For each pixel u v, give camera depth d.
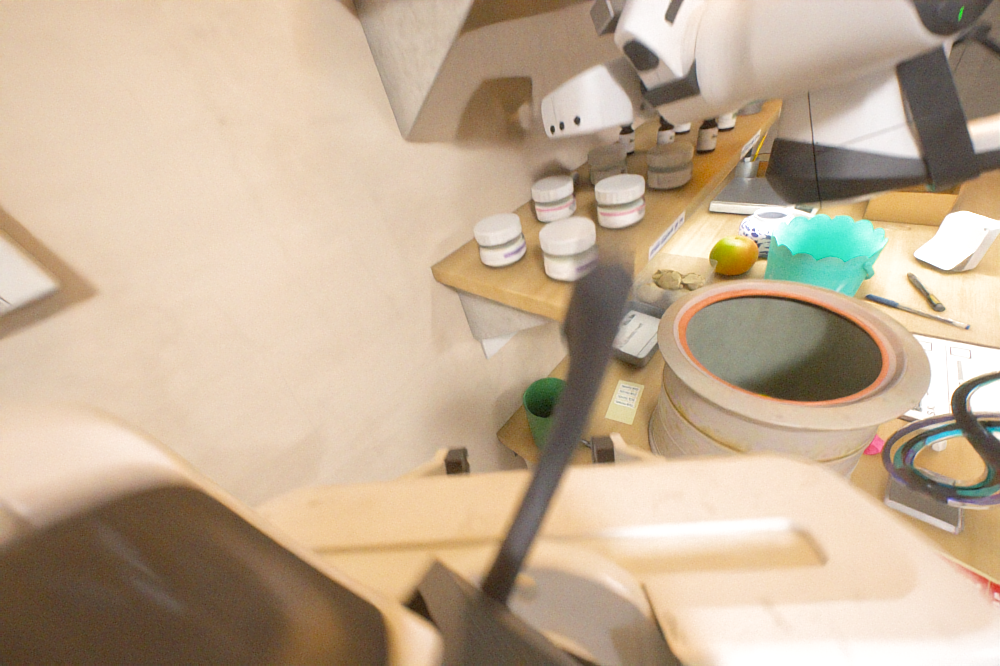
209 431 0.343
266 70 0.296
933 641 0.062
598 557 0.078
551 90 0.545
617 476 0.124
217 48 0.272
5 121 0.215
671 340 0.465
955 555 0.423
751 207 1.081
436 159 0.436
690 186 0.476
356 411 0.457
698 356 0.604
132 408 0.296
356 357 0.435
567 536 0.100
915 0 0.187
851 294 0.744
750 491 0.107
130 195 0.261
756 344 0.572
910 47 0.202
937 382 0.579
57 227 0.241
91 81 0.234
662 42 0.284
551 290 0.365
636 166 0.581
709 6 0.269
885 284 0.766
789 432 0.378
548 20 0.500
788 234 0.837
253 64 0.289
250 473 0.382
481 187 0.500
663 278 0.866
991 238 0.693
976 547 0.424
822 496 0.101
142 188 0.264
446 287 0.507
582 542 0.098
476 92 0.449
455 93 0.428
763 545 0.090
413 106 0.354
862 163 0.274
